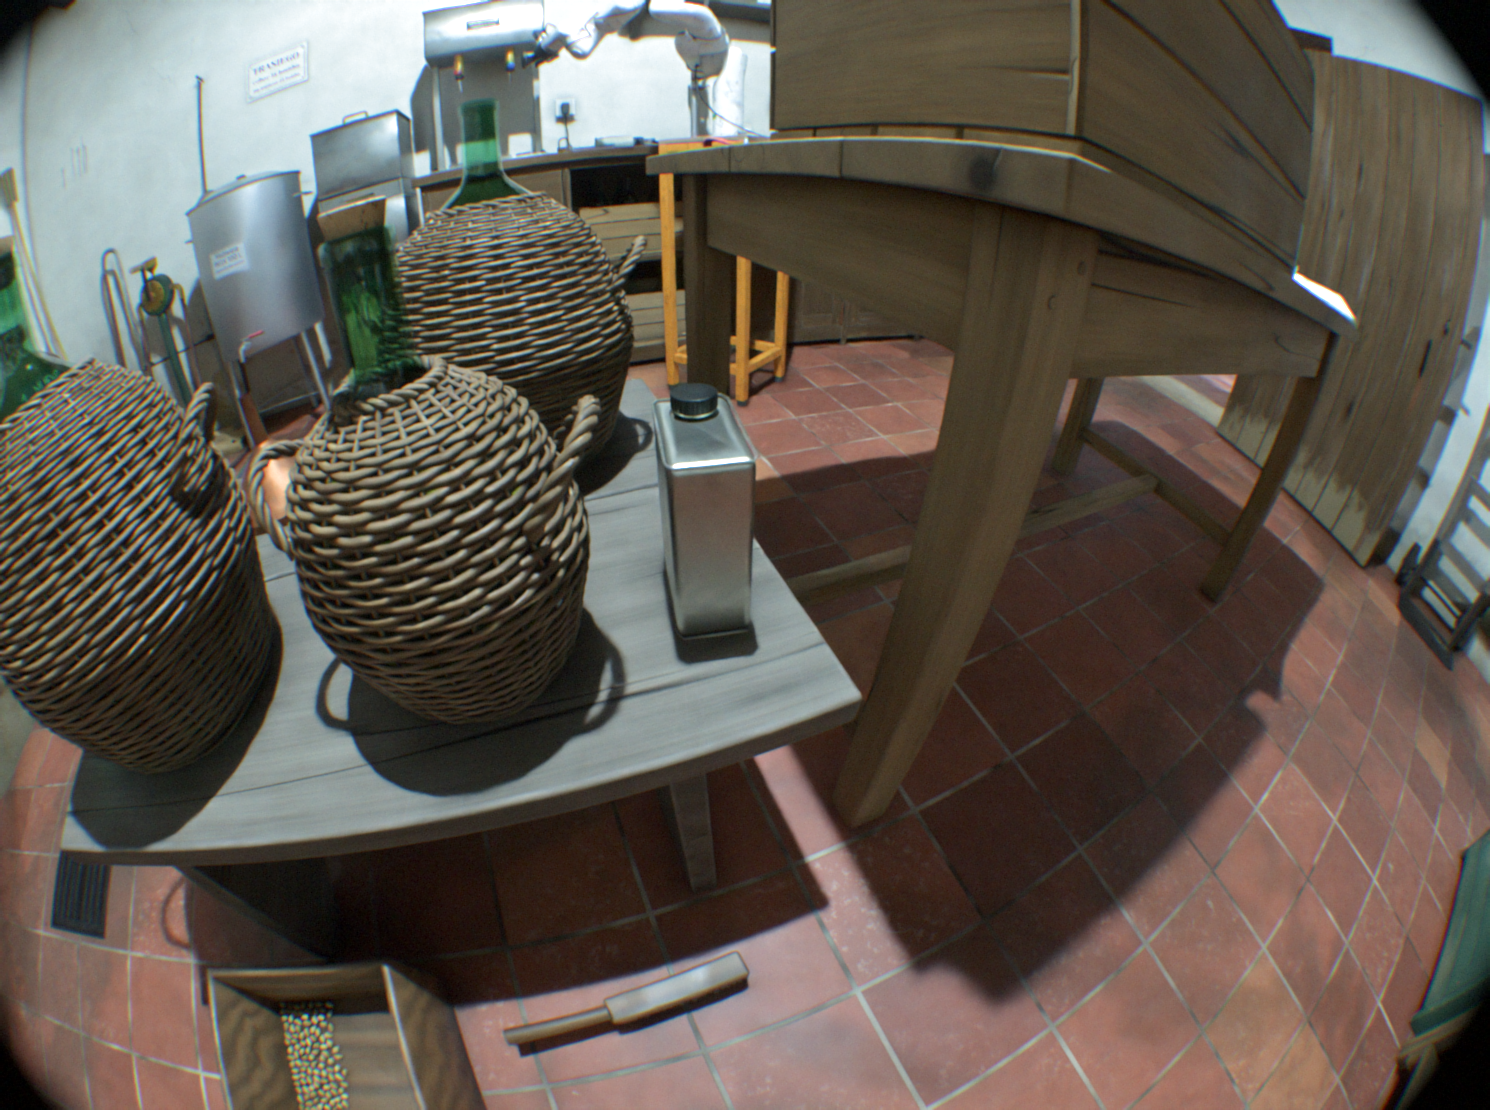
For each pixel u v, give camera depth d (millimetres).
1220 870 533
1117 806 672
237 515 336
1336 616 938
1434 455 801
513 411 311
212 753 319
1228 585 1070
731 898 622
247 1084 218
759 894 626
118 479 208
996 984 493
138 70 596
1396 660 757
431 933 541
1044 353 284
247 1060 249
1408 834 382
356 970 372
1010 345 285
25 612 138
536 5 1127
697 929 587
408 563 259
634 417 789
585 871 644
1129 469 1236
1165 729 771
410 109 1470
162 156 971
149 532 233
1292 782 611
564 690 414
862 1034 465
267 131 1213
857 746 617
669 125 1930
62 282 927
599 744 377
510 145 1752
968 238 306
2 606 122
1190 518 1073
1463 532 686
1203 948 442
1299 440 719
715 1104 398
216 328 1261
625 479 654
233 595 321
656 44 1656
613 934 575
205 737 300
